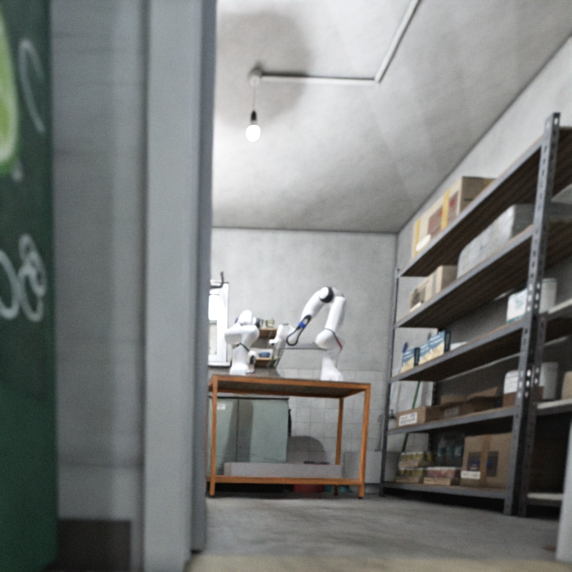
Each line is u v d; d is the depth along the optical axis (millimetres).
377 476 3216
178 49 566
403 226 3337
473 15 1793
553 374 1723
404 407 3266
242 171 2762
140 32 576
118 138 590
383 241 3446
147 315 604
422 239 2477
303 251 3445
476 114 2285
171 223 591
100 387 628
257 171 2759
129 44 577
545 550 929
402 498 2725
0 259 404
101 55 578
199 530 806
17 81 433
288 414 3138
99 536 644
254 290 3473
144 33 576
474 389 2465
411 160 2631
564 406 1465
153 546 642
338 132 2427
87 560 648
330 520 1409
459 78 2079
